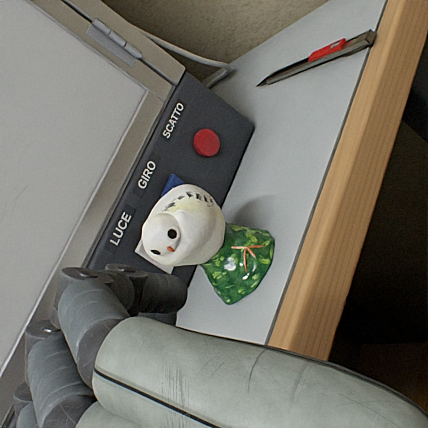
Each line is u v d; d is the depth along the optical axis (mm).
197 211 395
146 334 118
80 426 123
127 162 484
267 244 426
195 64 776
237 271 418
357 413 100
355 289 1226
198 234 395
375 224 963
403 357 933
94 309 135
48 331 169
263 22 665
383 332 1228
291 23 650
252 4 648
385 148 433
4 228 428
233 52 728
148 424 113
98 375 117
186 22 712
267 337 380
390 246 1009
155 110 505
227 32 701
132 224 477
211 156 528
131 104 497
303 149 469
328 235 391
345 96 461
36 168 446
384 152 432
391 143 438
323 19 571
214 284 431
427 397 861
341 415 100
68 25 474
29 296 430
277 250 423
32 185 443
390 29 462
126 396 114
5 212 430
